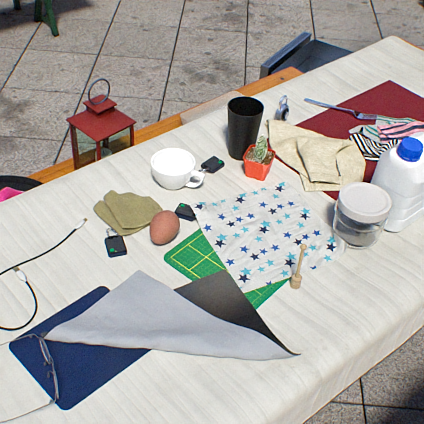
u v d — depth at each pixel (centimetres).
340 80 182.8
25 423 99.4
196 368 108.4
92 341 109.5
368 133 163.0
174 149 145.0
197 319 115.8
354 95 177.6
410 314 121.6
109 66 336.6
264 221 136.4
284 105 163.2
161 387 105.3
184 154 145.0
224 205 139.7
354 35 377.4
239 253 128.9
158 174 138.9
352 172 148.4
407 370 202.5
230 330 112.6
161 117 303.0
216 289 121.3
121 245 127.6
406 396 195.4
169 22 378.6
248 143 148.9
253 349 108.9
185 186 144.5
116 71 333.0
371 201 127.4
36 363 107.2
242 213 138.0
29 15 377.4
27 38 355.4
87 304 117.2
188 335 110.5
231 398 103.4
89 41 356.2
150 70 335.4
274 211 138.9
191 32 370.5
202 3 400.8
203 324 114.5
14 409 101.1
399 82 184.2
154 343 109.2
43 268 123.8
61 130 291.2
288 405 104.8
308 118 167.8
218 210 137.9
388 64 192.0
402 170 124.8
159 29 371.2
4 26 364.9
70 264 125.0
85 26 369.6
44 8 384.7
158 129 212.4
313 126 164.7
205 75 334.3
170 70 336.9
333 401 193.6
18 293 118.9
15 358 108.2
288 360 109.5
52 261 125.3
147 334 110.7
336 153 152.1
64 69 332.1
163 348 109.6
